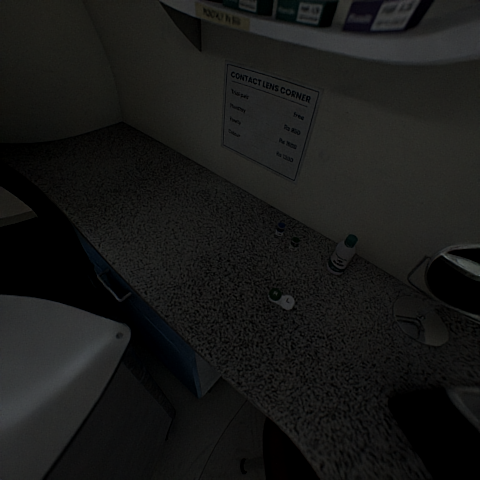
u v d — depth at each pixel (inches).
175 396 41.58
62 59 35.62
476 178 18.01
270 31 15.10
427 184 19.80
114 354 14.50
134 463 24.48
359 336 21.00
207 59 27.01
